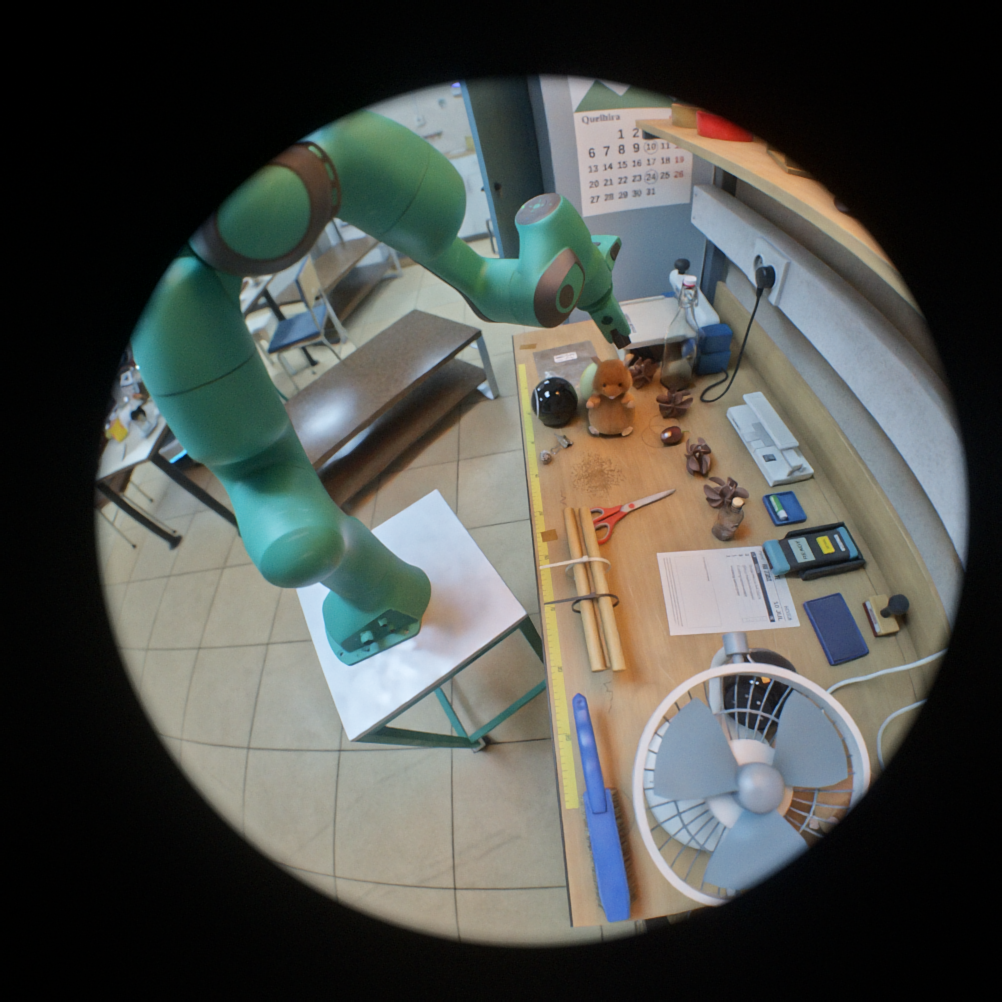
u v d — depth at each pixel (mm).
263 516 378
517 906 1001
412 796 1231
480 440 2137
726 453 771
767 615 584
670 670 567
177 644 1715
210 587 1881
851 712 483
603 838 416
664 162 847
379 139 267
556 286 499
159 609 1858
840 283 503
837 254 566
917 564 495
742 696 457
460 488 1966
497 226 991
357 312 3363
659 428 837
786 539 613
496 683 1409
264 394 344
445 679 658
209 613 1790
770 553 604
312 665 1557
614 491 764
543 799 1174
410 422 2073
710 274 969
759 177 379
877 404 454
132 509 1814
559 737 541
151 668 1655
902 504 550
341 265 2989
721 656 428
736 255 724
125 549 2195
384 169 284
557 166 852
